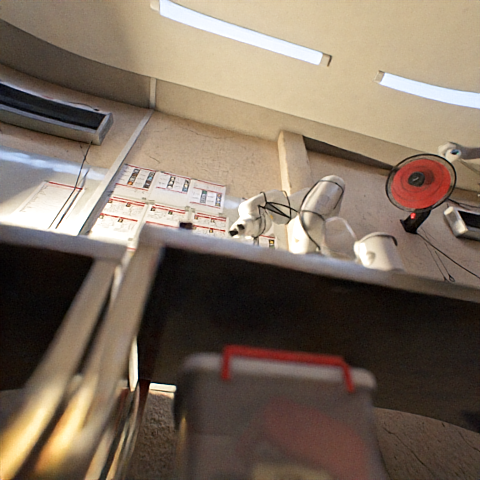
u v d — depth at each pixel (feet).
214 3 6.049
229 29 6.268
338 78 6.983
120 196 5.301
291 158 7.152
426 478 3.506
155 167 6.177
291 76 6.981
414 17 6.239
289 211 3.158
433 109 7.452
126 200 5.263
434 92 7.096
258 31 6.351
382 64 6.753
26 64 7.274
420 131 7.860
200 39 6.481
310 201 2.690
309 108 7.509
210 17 6.170
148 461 2.903
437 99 7.235
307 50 6.524
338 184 2.866
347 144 8.458
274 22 6.234
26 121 5.813
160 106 7.806
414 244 6.625
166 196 5.604
